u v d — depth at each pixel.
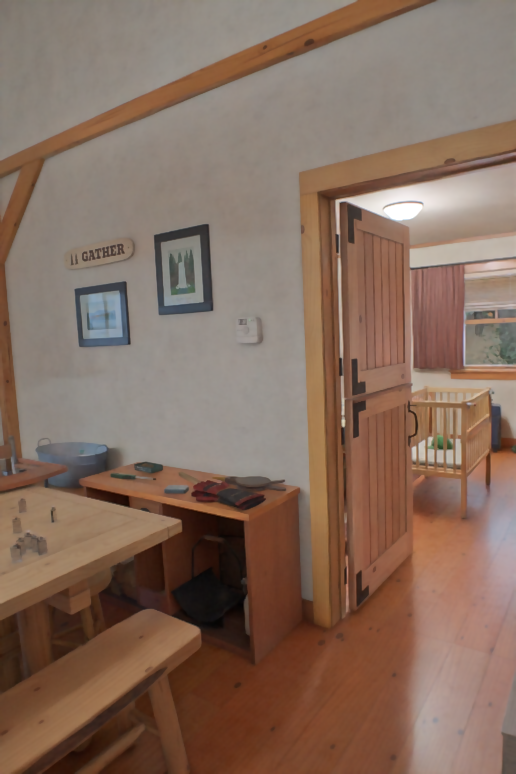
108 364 3.199
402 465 3.060
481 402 4.254
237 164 2.476
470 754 1.669
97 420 3.326
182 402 2.867
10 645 1.865
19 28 3.360
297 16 2.207
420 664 2.150
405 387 3.003
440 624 2.438
